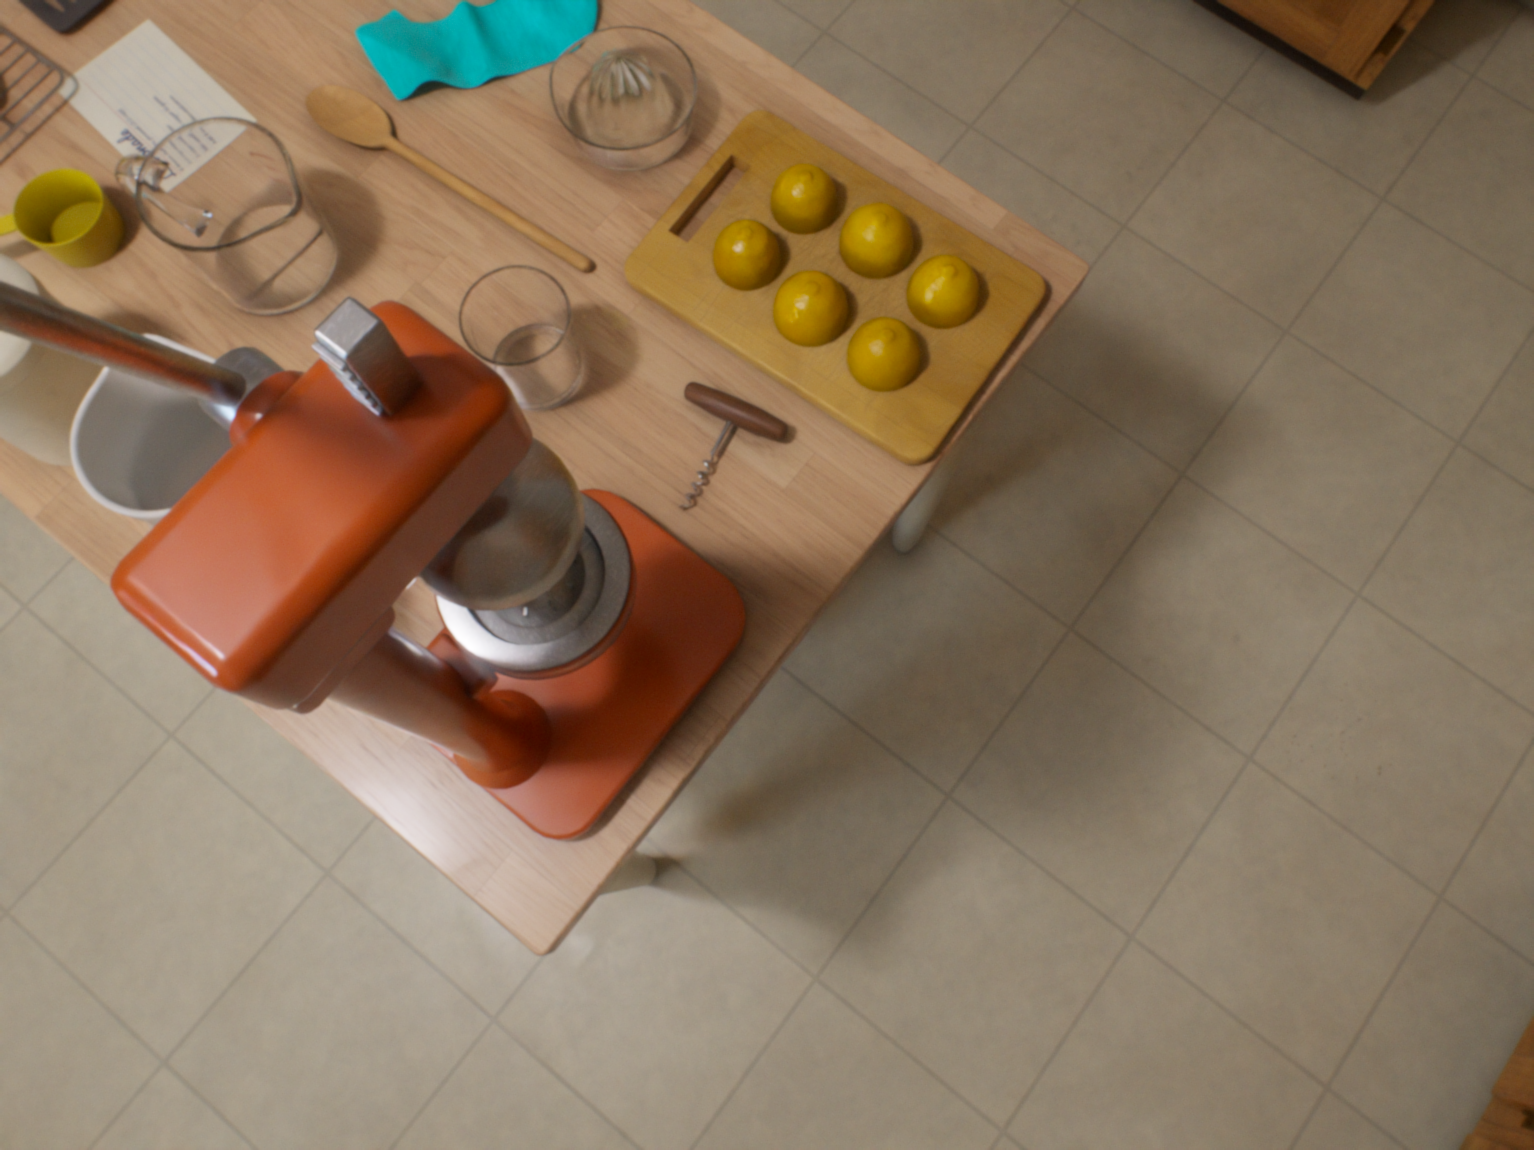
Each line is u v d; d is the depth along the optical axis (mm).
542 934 779
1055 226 1788
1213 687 1588
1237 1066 1453
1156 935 1496
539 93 966
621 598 630
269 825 1529
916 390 876
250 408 405
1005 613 1615
